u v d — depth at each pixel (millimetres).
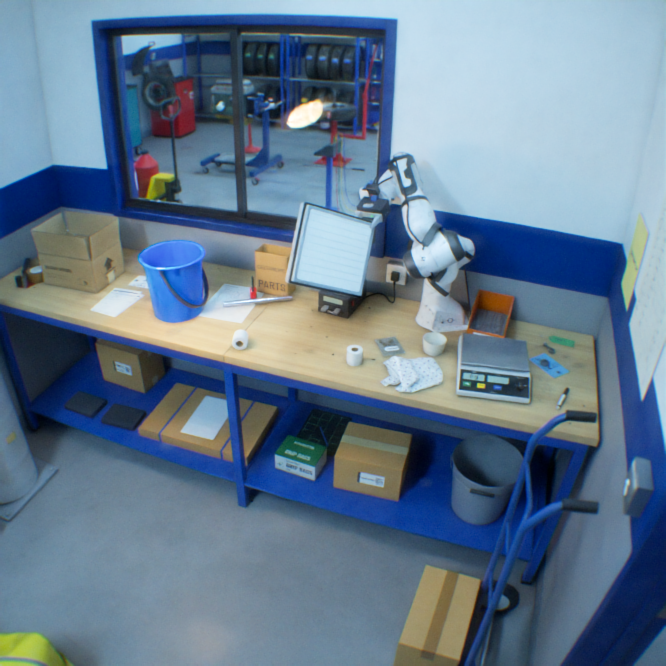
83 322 2407
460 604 1967
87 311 2462
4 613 2096
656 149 1732
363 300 2561
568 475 1956
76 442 3015
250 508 2687
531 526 1354
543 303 2381
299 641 2101
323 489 2583
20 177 2717
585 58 1854
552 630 1768
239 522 2612
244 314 2460
